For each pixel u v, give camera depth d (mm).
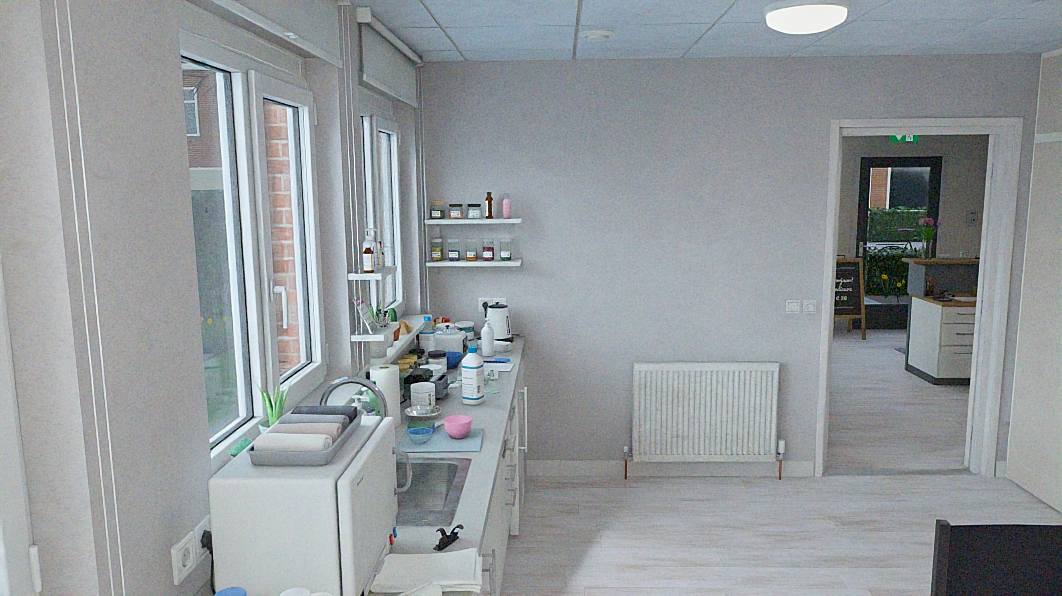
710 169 4538
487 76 4497
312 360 2871
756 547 3870
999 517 4187
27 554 1283
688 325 4681
